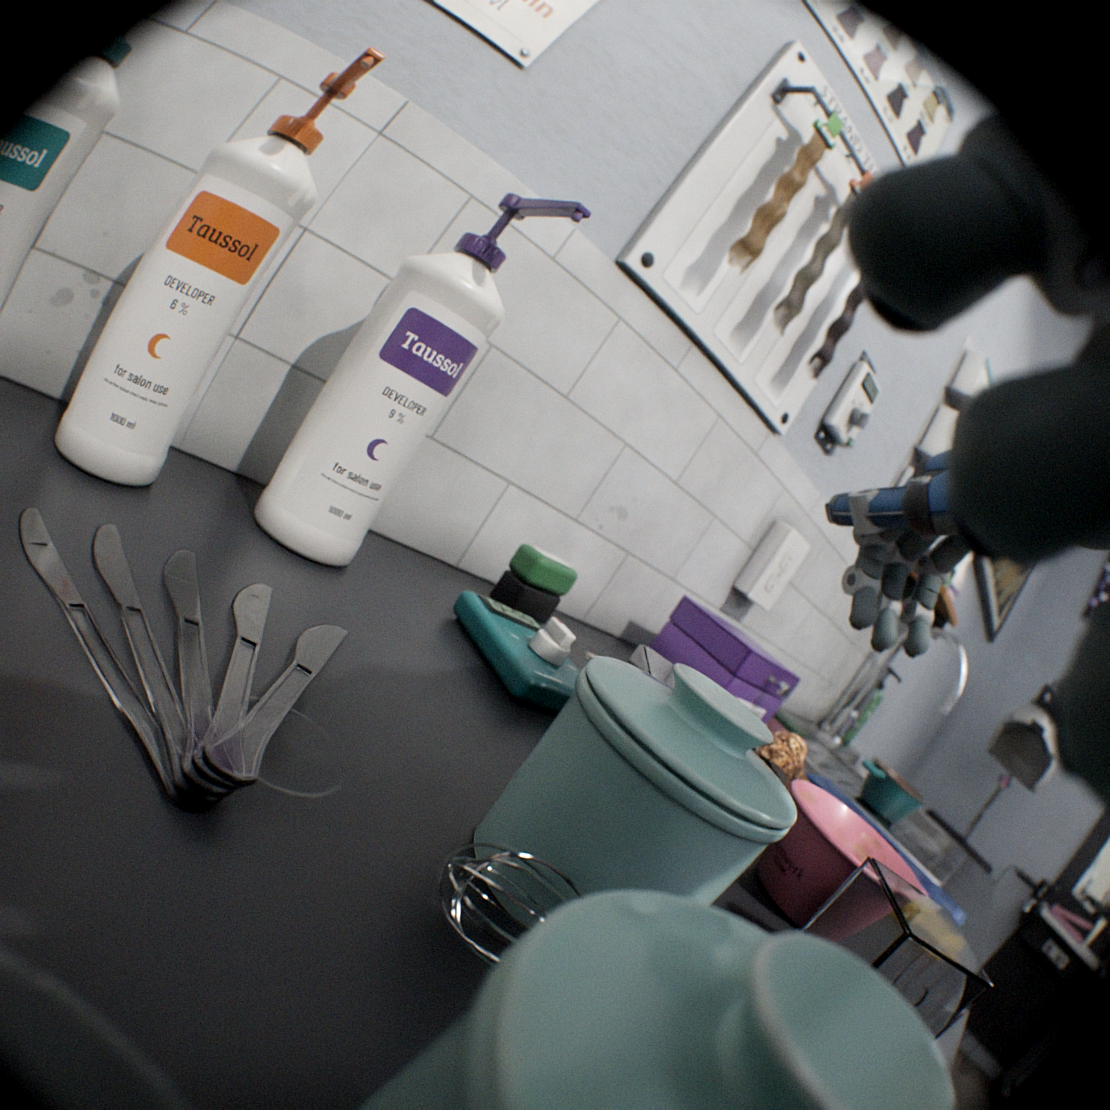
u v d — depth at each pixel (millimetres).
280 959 142
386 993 152
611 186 502
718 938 101
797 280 586
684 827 193
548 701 420
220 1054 104
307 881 176
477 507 621
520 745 361
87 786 147
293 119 272
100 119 209
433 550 623
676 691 231
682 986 80
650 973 81
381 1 307
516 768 332
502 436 592
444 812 257
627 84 440
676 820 193
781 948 78
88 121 201
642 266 548
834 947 86
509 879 208
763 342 672
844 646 1232
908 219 53
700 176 514
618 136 472
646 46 417
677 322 623
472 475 600
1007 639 2486
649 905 103
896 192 53
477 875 178
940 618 1326
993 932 2211
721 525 816
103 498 301
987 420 55
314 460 396
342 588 413
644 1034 67
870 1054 60
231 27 266
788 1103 52
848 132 548
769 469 808
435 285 366
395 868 207
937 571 448
